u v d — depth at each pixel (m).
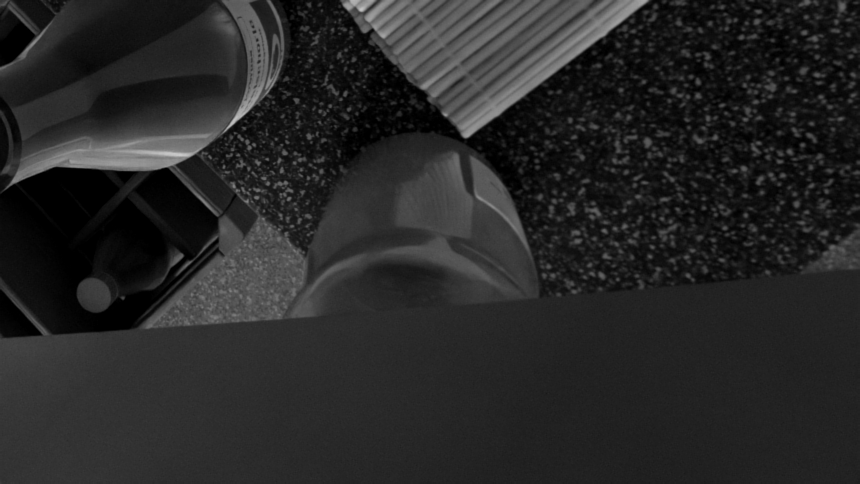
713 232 0.362
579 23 0.363
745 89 0.352
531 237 0.390
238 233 0.719
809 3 0.340
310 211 0.425
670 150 0.365
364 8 0.398
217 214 0.724
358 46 0.407
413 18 0.390
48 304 0.826
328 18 0.411
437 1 0.385
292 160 0.425
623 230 0.375
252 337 0.051
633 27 0.365
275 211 0.431
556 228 0.385
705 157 0.360
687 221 0.366
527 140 0.385
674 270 0.370
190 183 0.730
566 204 0.383
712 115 0.357
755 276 0.358
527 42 0.372
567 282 0.386
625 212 0.374
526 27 0.373
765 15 0.346
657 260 0.372
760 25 0.347
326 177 0.420
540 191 0.386
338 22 0.409
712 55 0.355
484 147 0.392
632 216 0.373
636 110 0.368
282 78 0.422
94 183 1.081
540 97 0.381
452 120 0.384
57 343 0.057
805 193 0.348
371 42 0.405
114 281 0.811
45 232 0.920
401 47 0.391
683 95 0.361
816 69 0.341
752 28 0.348
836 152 0.342
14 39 1.065
